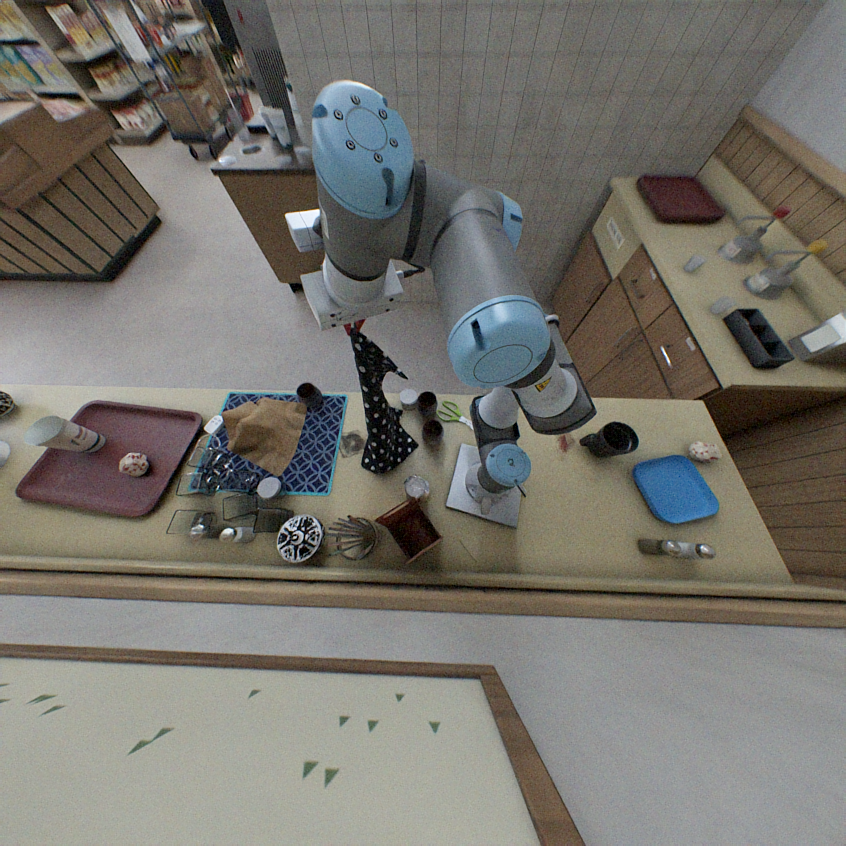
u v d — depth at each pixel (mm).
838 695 199
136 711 150
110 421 774
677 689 199
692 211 1247
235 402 800
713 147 1348
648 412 778
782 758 138
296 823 95
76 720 141
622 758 135
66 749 123
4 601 356
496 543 627
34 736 130
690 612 369
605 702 180
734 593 504
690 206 1267
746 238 1079
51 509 669
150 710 151
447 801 105
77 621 294
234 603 379
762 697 193
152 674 187
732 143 1272
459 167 1453
